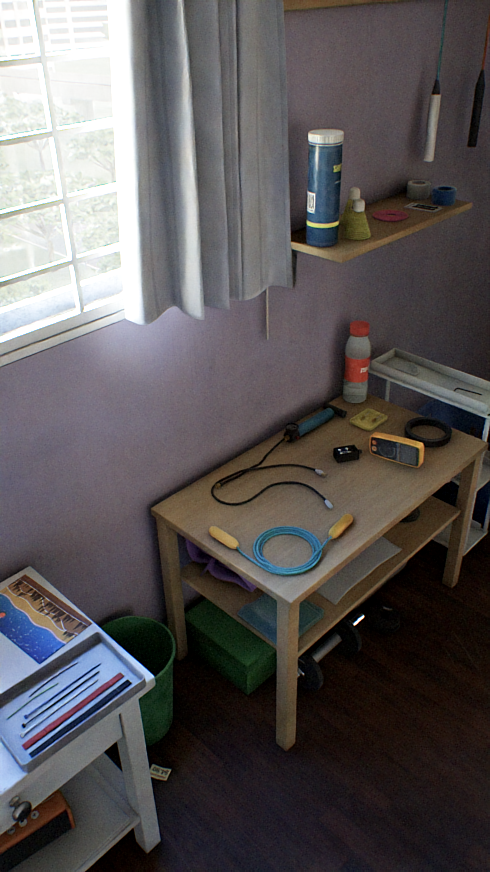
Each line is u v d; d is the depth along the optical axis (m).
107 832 1.433
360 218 1.682
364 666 1.969
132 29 1.140
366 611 2.135
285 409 2.024
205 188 1.355
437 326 2.493
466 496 2.015
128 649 1.837
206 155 1.320
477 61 2.061
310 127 1.671
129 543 1.761
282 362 1.932
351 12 1.627
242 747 1.773
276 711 1.713
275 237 1.527
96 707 1.230
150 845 1.561
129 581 1.816
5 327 1.396
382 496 1.753
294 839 1.584
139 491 1.717
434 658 1.986
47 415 1.439
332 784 1.688
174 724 1.831
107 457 1.600
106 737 1.304
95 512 1.638
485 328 2.783
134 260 1.360
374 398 2.146
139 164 1.259
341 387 2.193
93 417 1.528
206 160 1.325
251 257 1.480
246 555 1.581
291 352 1.944
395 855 1.551
